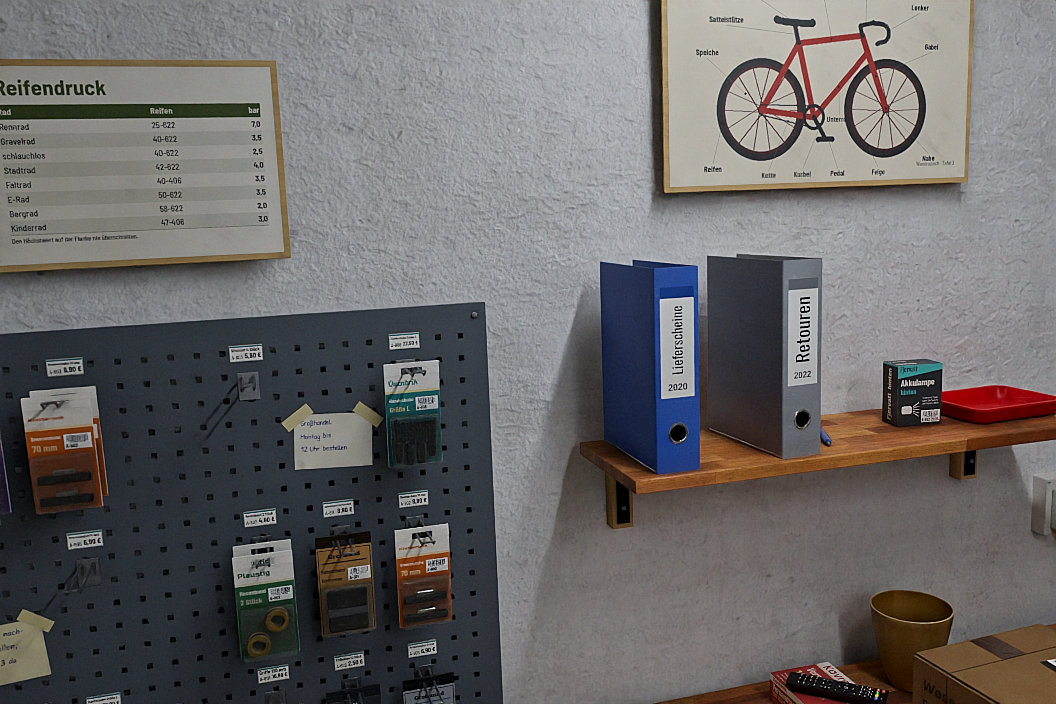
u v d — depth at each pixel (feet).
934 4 5.682
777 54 5.432
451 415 5.181
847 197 5.827
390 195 5.041
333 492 5.052
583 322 5.457
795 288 4.803
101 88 4.457
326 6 4.814
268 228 4.762
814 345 4.892
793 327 4.831
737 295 5.178
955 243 6.112
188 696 4.982
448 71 5.033
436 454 5.010
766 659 6.130
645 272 4.661
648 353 4.706
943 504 6.385
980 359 6.301
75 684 4.808
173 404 4.880
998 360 6.348
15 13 4.428
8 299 4.571
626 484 4.758
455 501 5.257
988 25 5.952
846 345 5.984
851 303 5.955
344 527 5.091
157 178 4.582
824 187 5.766
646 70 5.349
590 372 5.514
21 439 4.576
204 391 4.789
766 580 6.042
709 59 5.317
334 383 4.972
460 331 5.129
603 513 5.652
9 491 4.593
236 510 4.918
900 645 5.688
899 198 5.948
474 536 5.318
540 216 5.274
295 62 4.814
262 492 5.063
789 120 5.513
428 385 4.920
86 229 4.523
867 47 5.593
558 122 5.230
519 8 5.092
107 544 4.758
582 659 5.751
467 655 5.407
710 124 5.374
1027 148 6.167
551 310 5.389
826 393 5.986
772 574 6.048
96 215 4.527
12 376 4.526
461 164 5.110
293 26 4.784
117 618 4.822
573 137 5.266
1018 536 6.620
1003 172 6.142
